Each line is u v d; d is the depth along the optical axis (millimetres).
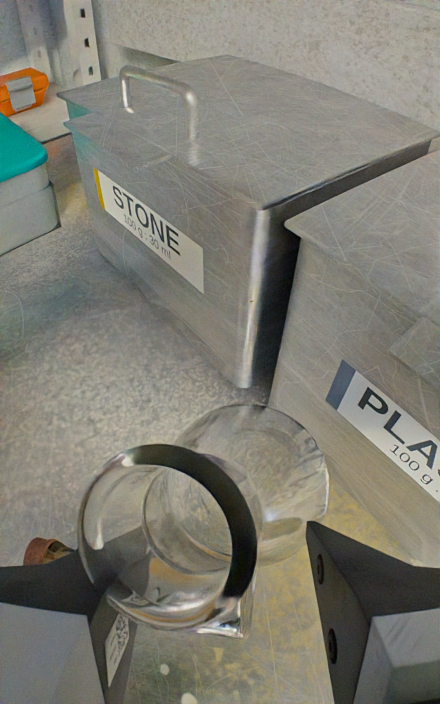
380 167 242
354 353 191
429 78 259
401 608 62
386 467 216
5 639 51
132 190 287
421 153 271
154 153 219
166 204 259
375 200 193
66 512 260
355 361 194
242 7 343
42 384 325
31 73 652
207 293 278
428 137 257
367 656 58
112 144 227
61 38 744
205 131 239
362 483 246
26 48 731
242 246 219
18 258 426
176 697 191
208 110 263
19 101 639
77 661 52
